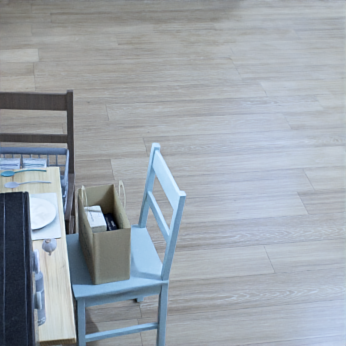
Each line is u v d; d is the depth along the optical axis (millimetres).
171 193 3088
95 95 5408
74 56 5894
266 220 4327
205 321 3656
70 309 2622
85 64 5793
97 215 3237
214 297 3793
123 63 5840
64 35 6195
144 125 5107
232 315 3698
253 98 5492
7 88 5425
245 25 6546
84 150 4821
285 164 4808
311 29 6549
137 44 6128
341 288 3895
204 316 3682
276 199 4497
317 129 5181
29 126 5022
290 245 4156
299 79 5773
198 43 6202
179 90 5533
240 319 3678
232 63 5936
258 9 6852
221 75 5760
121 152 4824
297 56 6098
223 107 5362
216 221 4295
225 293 3821
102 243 3052
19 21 6374
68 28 6310
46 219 2993
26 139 3725
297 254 4097
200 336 3575
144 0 6886
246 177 4668
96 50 6000
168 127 5102
